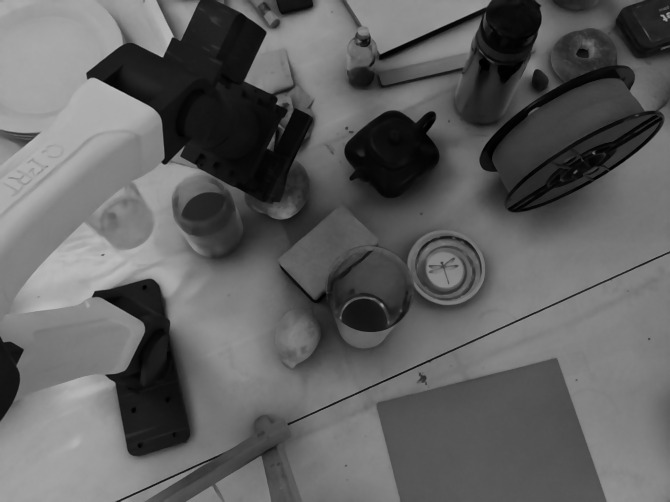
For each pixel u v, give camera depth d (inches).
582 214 33.67
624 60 36.75
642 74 36.44
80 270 32.46
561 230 33.36
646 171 34.50
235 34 21.84
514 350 31.31
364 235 31.93
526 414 30.30
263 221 33.41
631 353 31.31
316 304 31.98
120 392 30.12
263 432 25.32
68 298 31.99
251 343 31.35
